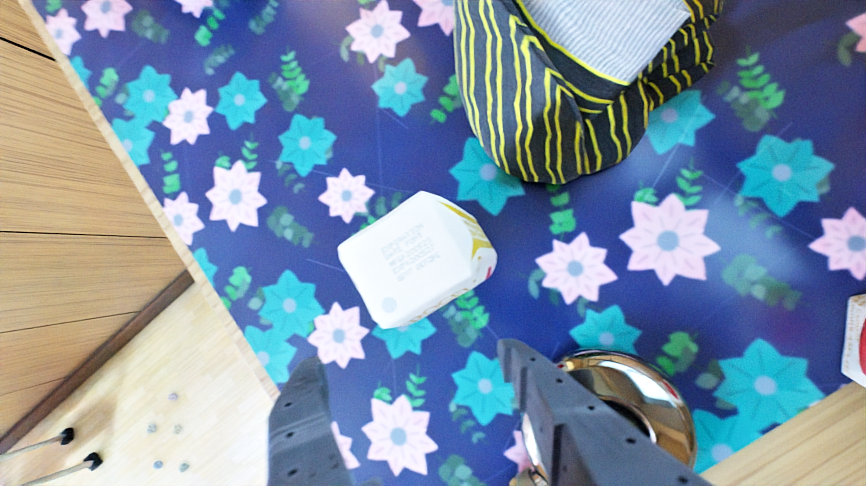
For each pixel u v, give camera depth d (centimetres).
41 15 32.7
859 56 19.9
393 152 25.3
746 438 20.5
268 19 27.8
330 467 7.2
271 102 27.5
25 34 44.2
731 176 21.0
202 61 28.9
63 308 88.9
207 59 28.8
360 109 26.0
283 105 27.3
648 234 21.8
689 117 21.6
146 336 119.3
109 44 30.9
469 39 19.1
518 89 18.9
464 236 14.4
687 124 21.6
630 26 17.0
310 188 26.6
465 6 18.0
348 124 26.1
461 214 16.4
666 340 21.5
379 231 14.3
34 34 44.7
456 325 24.1
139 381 119.3
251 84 27.9
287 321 26.7
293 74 27.2
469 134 24.3
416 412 24.4
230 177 28.0
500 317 23.5
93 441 122.5
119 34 30.7
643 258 21.9
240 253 27.6
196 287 115.9
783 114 20.6
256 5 28.0
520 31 16.6
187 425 115.0
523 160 21.3
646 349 21.7
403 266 14.0
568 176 20.6
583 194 22.7
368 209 25.6
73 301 89.1
